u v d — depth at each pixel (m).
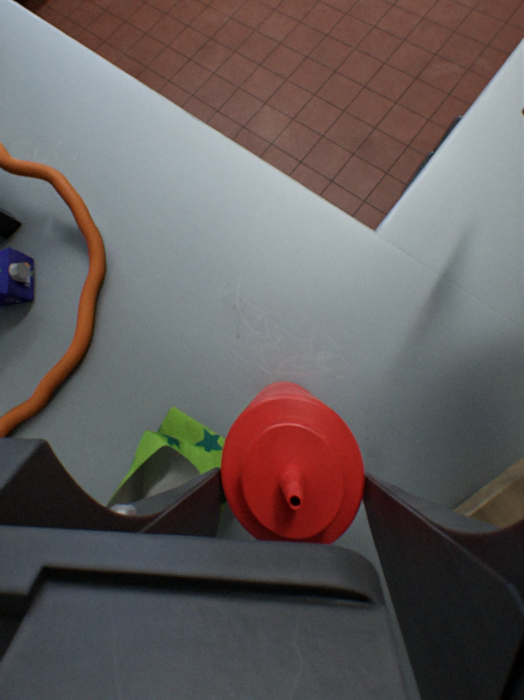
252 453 0.121
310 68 1.485
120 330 0.316
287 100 1.452
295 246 0.320
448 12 1.486
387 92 1.407
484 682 0.057
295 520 0.114
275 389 0.173
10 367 0.318
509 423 0.261
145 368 0.304
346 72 1.458
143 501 0.088
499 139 0.327
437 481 0.256
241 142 1.419
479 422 0.263
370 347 0.287
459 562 0.062
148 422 0.291
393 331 0.289
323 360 0.289
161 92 1.542
